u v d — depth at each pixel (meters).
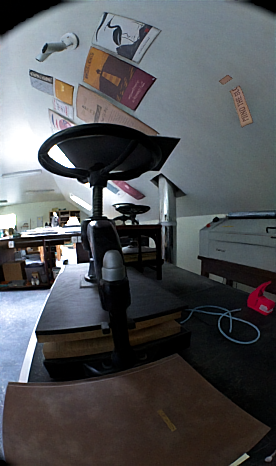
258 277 0.799
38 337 0.210
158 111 0.790
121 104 0.825
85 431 0.081
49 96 0.835
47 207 7.530
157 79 0.550
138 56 0.413
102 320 0.269
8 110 0.926
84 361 0.239
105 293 0.224
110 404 0.128
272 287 0.713
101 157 0.418
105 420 0.103
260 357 0.265
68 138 0.246
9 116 1.047
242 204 1.253
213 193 1.362
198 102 0.611
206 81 0.463
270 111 0.433
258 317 0.434
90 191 3.551
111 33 0.251
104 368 0.232
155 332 0.316
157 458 0.056
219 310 0.514
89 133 0.246
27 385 0.118
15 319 1.163
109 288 0.218
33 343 0.300
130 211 1.227
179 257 2.421
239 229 0.923
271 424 0.093
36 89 0.724
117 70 0.524
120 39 0.297
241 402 0.164
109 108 0.868
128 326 0.259
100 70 0.534
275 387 0.169
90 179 0.392
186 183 1.450
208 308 0.536
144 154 0.422
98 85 0.670
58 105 0.954
